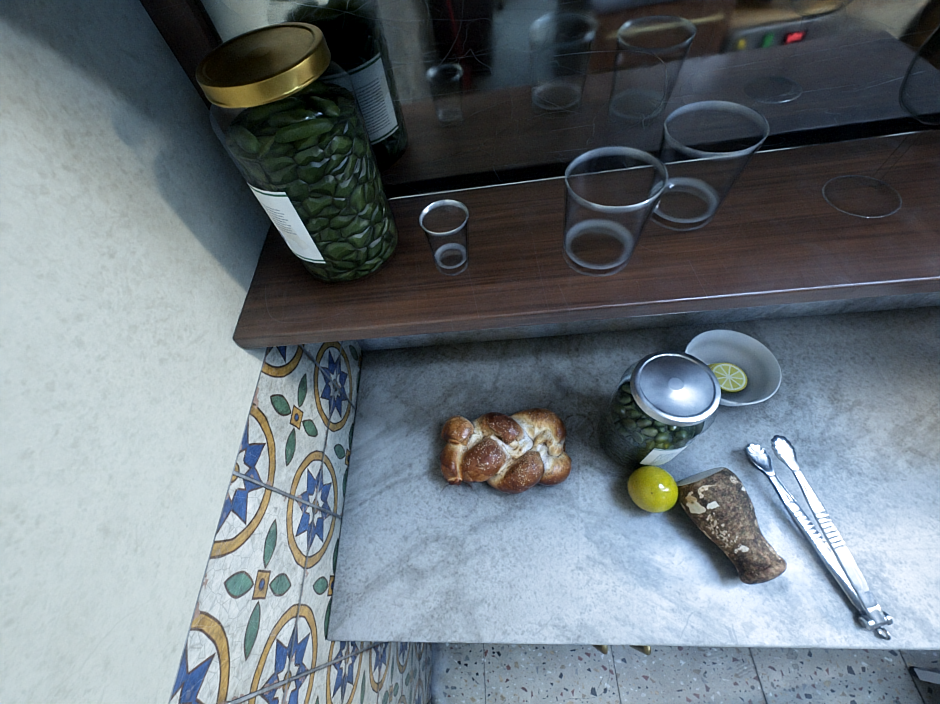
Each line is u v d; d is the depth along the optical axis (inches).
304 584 20.79
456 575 23.28
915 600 19.80
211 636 14.19
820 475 23.21
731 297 14.11
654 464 22.95
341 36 14.37
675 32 14.28
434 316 15.49
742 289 14.11
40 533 9.24
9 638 8.53
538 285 15.53
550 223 17.18
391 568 23.97
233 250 17.03
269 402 18.85
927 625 19.27
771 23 14.06
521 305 15.16
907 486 22.31
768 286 14.02
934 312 27.26
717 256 15.01
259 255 18.93
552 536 23.60
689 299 14.25
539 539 23.61
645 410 19.12
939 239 14.00
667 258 15.30
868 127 17.24
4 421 8.73
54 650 9.35
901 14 13.84
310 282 17.46
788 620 20.10
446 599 22.73
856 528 21.65
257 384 18.02
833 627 19.72
